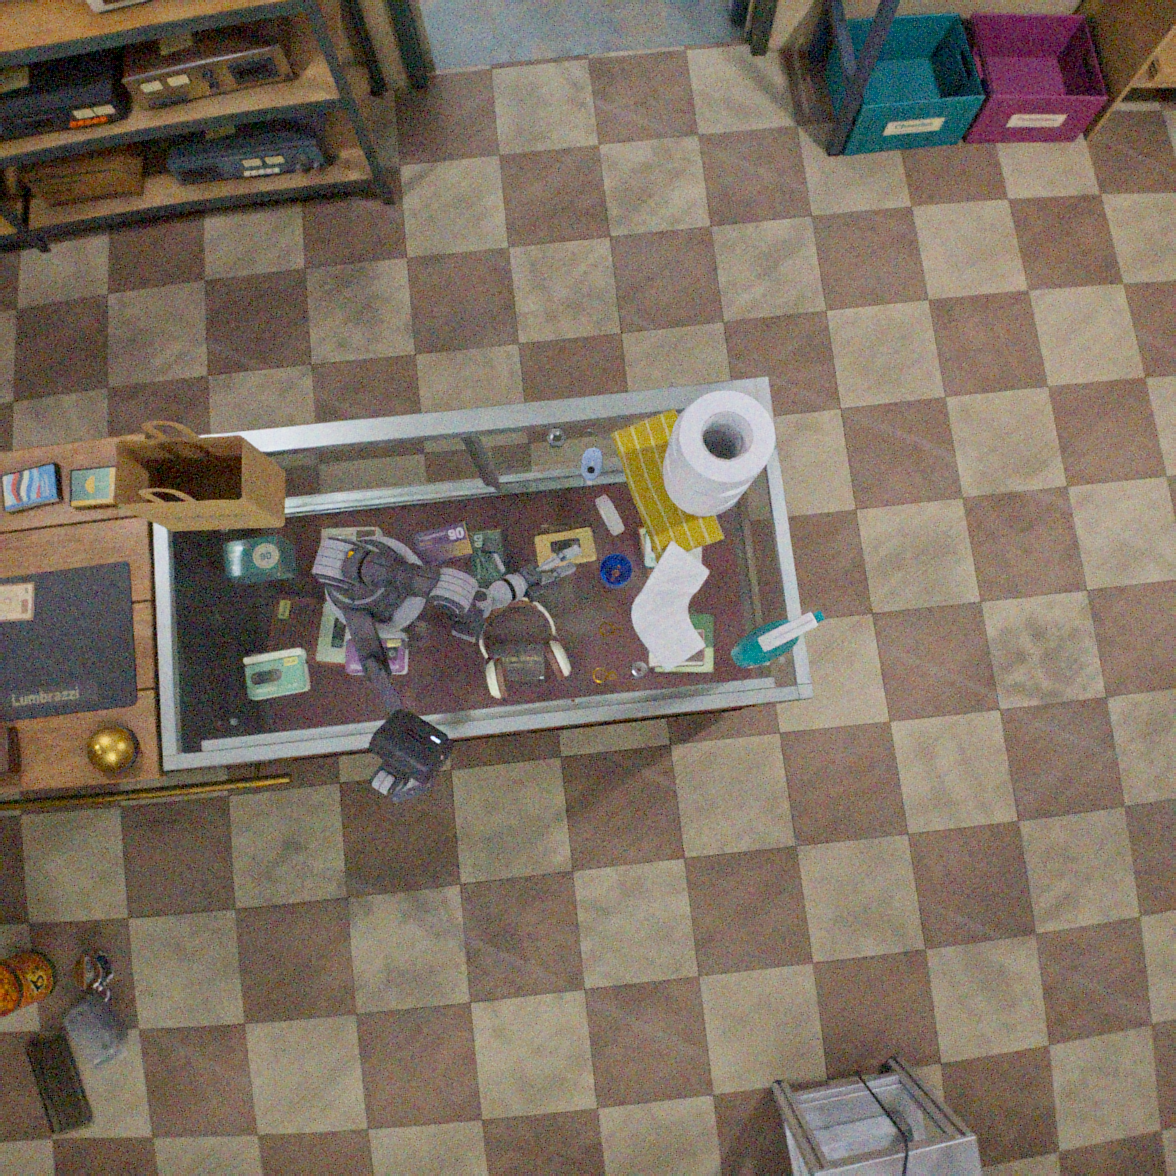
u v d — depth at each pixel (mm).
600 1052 2448
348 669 1867
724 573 2164
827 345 2744
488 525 2181
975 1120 2420
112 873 2513
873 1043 2452
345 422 1727
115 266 2780
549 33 2899
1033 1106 2424
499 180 2822
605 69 2879
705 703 1650
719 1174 2401
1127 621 2622
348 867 2518
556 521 2182
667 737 2571
